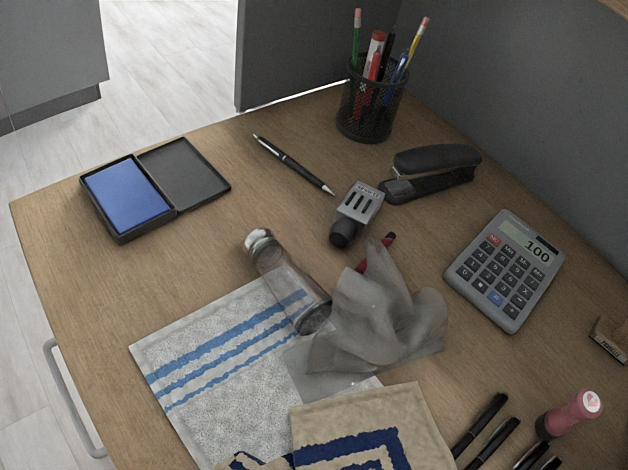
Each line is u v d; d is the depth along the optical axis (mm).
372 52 552
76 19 1469
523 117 571
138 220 457
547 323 464
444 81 654
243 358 391
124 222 453
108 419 341
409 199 547
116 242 449
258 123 606
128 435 336
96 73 1691
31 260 422
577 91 490
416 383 400
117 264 436
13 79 1455
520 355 435
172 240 465
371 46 548
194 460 333
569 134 524
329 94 675
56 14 1400
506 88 573
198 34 2232
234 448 341
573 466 362
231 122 600
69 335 380
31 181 1455
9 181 1440
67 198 479
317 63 639
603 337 443
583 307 485
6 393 996
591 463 364
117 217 456
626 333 425
